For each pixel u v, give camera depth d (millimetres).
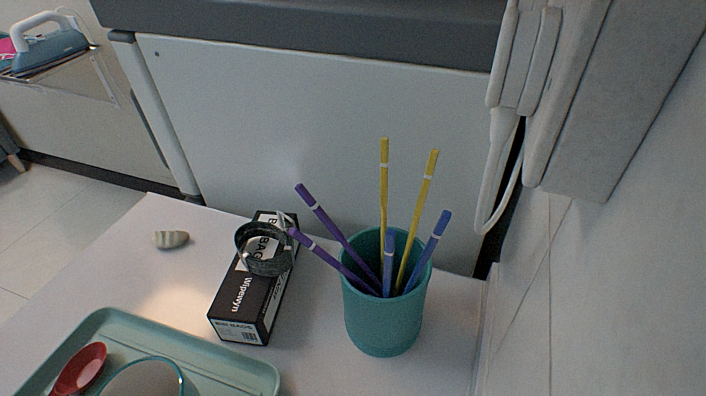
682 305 95
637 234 127
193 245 568
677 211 106
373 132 455
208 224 600
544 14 156
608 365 127
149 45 487
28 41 1302
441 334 453
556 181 162
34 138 2031
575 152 151
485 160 426
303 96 456
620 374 117
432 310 477
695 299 90
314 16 384
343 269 353
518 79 167
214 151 583
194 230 591
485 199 241
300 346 447
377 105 428
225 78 479
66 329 471
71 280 526
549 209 267
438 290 498
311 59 418
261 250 480
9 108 1916
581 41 125
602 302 143
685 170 107
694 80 113
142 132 1654
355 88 423
